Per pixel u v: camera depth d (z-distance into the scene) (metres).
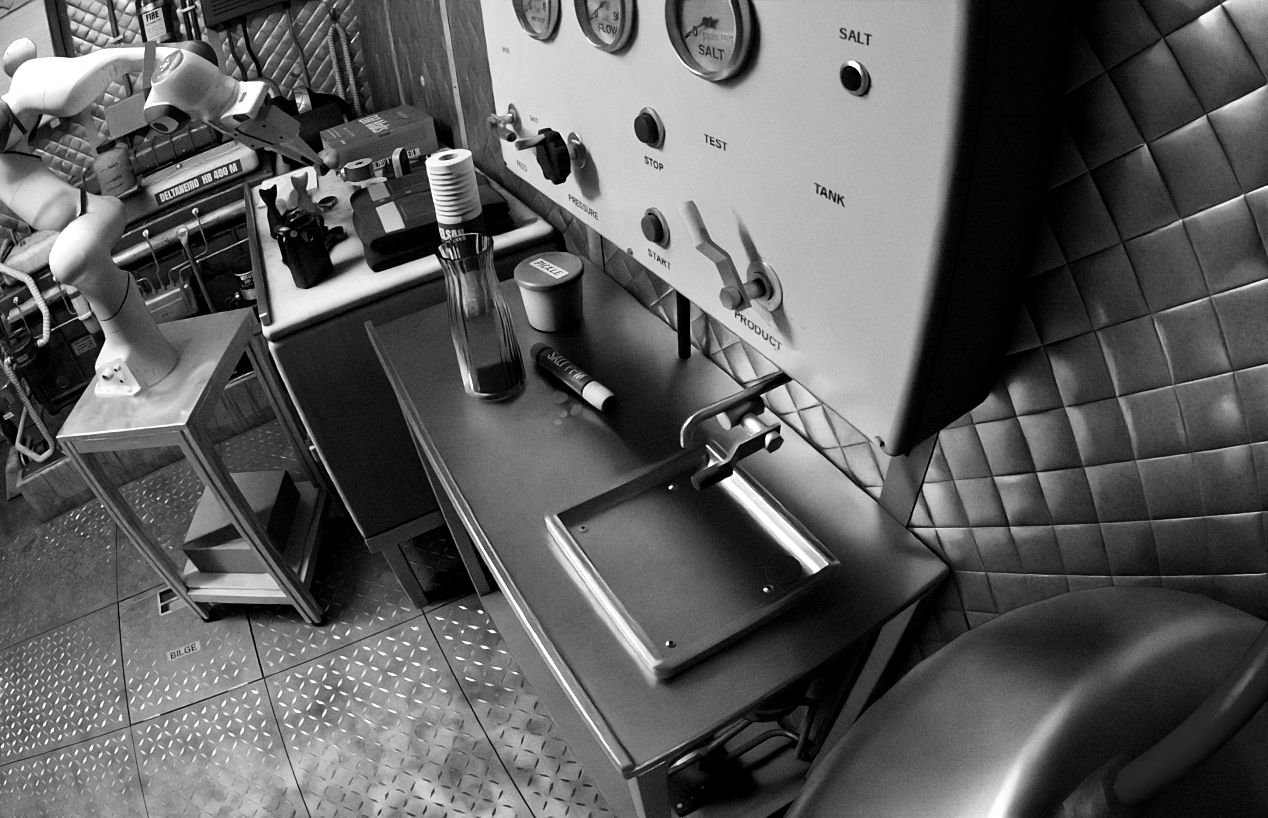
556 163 0.683
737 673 0.558
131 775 1.116
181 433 1.074
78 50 1.605
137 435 1.069
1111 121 0.320
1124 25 0.277
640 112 0.565
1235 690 0.116
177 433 1.071
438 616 1.541
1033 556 0.517
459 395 0.874
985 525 0.562
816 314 0.481
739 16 0.394
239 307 1.999
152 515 1.803
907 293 0.393
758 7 0.389
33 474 1.678
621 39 0.528
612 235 0.723
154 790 1.099
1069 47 0.320
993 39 0.283
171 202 1.730
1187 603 0.257
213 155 1.797
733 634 0.566
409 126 1.473
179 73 0.797
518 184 1.288
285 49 2.100
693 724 0.523
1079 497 0.453
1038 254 0.417
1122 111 0.309
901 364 0.422
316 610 1.501
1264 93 0.215
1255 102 0.223
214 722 1.275
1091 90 0.322
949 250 0.360
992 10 0.271
